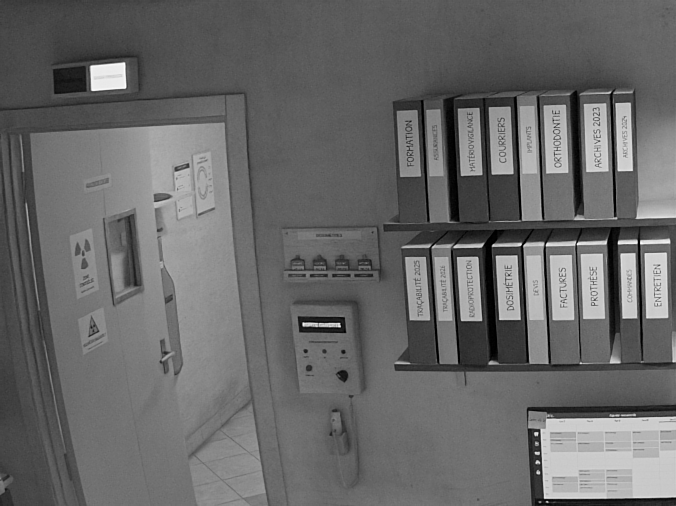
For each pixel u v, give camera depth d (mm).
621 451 2816
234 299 6369
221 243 6207
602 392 3010
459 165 2636
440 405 3041
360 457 3076
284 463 3095
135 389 3803
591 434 2818
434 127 2632
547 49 2899
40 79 2988
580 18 2884
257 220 3002
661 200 2912
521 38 2899
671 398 3002
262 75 2948
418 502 3085
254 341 3034
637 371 2997
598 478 2824
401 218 2669
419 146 2644
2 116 2997
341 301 3001
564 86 2909
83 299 3461
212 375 5932
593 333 2680
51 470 3163
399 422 3055
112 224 4793
